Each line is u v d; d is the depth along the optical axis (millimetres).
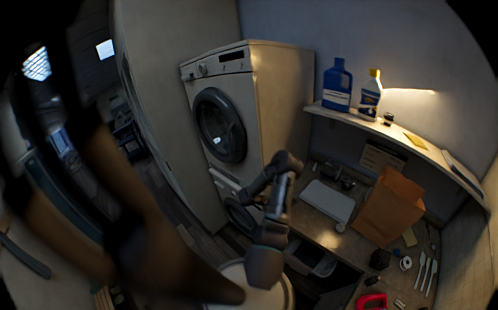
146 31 412
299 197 903
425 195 544
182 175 1107
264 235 396
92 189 2459
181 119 900
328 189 891
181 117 893
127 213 65
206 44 716
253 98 507
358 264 549
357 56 484
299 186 968
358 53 468
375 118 532
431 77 231
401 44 255
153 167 3062
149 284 51
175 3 383
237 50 398
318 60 656
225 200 1342
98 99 4898
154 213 75
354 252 598
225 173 1083
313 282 1225
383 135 476
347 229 698
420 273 370
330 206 798
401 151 594
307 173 1048
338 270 1256
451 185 351
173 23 481
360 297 421
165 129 849
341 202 807
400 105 470
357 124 547
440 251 375
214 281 124
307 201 867
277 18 585
